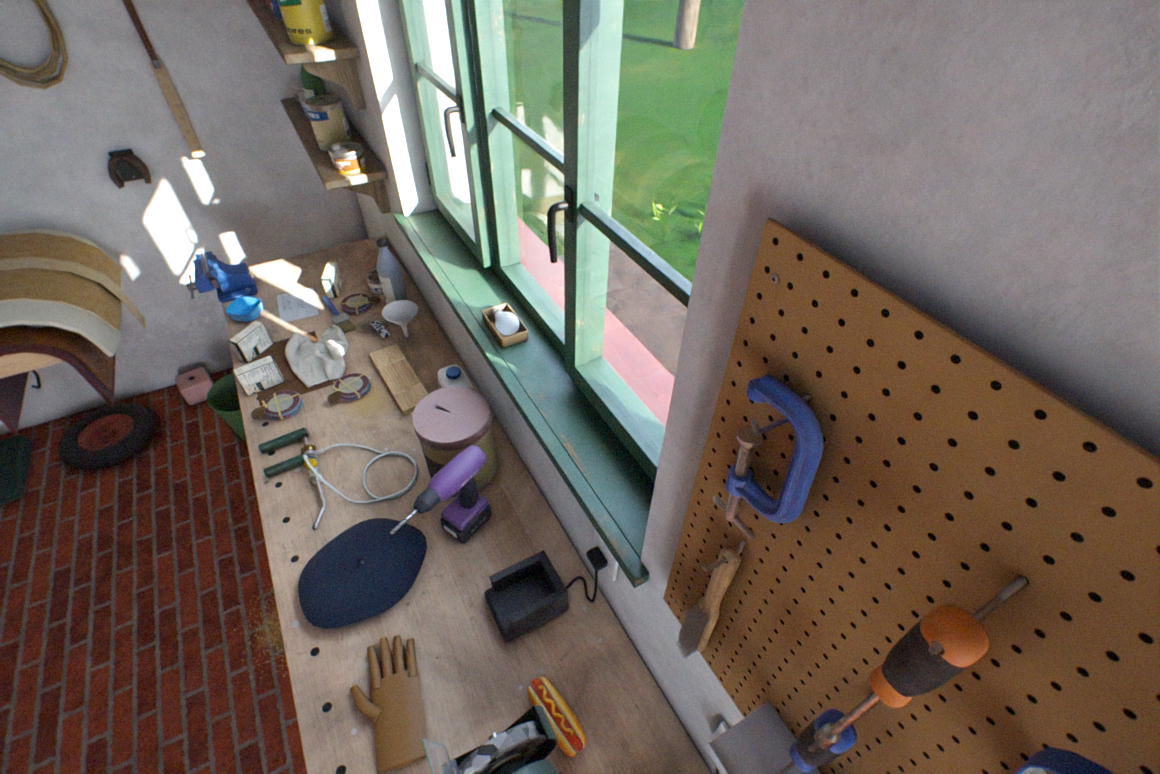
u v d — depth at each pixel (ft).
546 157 3.638
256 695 6.230
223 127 7.716
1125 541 0.936
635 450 3.529
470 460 4.080
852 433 1.386
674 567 2.646
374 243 7.598
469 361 5.626
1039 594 1.101
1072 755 1.039
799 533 1.710
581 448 3.794
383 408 5.439
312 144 6.521
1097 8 0.802
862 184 1.214
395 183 5.871
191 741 5.906
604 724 3.547
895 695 1.233
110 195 7.574
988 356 1.034
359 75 5.609
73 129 6.976
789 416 1.439
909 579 1.384
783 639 2.002
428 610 4.043
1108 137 0.838
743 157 1.489
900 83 1.074
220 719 6.057
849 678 1.737
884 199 1.182
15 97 6.555
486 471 4.719
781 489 1.715
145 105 7.169
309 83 6.390
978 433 1.098
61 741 5.884
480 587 4.173
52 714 6.060
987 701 1.300
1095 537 0.975
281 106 7.893
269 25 5.727
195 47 7.056
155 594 7.023
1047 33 0.859
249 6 7.063
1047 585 1.080
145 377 9.337
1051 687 1.146
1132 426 0.934
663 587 3.057
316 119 6.142
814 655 1.864
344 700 3.615
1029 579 1.108
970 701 1.345
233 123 7.744
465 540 4.396
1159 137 0.791
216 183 8.092
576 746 3.323
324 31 5.234
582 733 3.392
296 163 8.439
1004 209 0.991
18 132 6.752
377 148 6.096
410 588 4.067
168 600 6.972
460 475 4.007
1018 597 1.142
